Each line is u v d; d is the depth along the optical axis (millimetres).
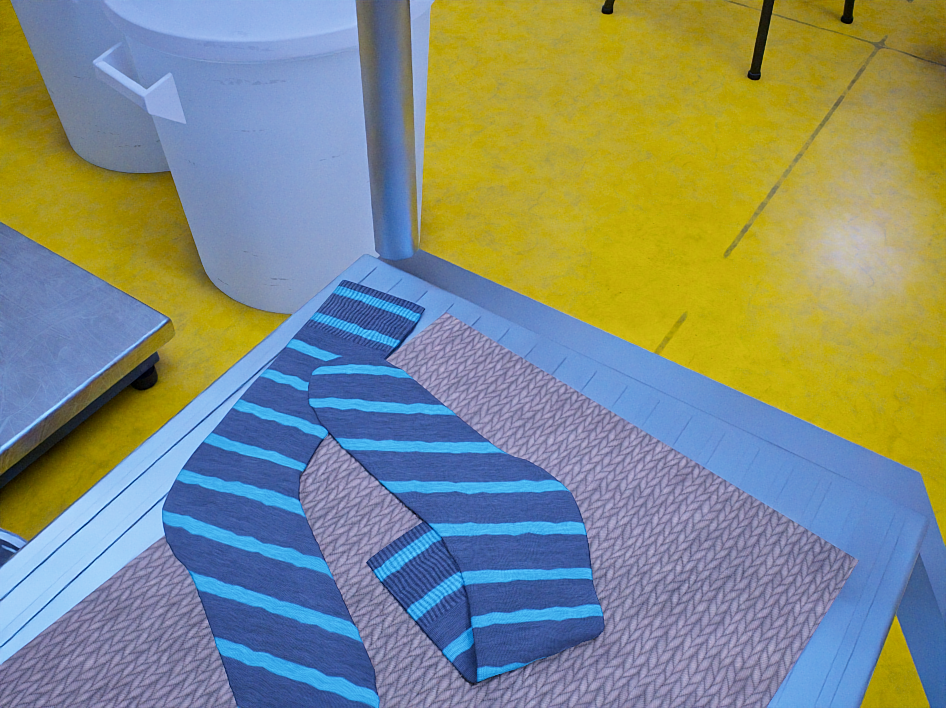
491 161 1718
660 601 424
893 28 2135
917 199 1661
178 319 1413
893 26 2142
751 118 1840
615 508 460
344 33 1074
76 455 1228
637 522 454
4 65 1953
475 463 475
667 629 414
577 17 2134
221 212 1286
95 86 1535
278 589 423
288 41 1054
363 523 451
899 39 2097
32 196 1627
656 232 1579
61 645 403
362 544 443
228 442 486
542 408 505
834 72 1980
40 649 402
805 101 1891
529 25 2101
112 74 1135
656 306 1449
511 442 488
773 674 400
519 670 400
